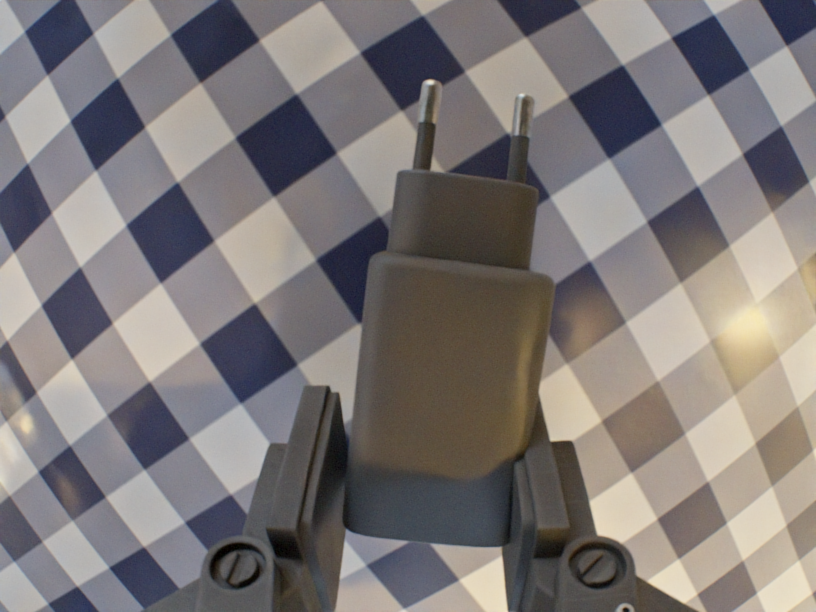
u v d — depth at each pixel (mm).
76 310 130
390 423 95
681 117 126
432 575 140
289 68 124
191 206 127
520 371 95
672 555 141
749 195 128
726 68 124
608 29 123
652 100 125
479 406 95
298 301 131
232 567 80
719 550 141
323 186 127
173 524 138
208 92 124
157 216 128
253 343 132
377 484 97
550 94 125
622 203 128
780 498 139
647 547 140
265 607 73
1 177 125
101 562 139
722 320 132
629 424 135
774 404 136
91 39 121
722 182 128
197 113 125
